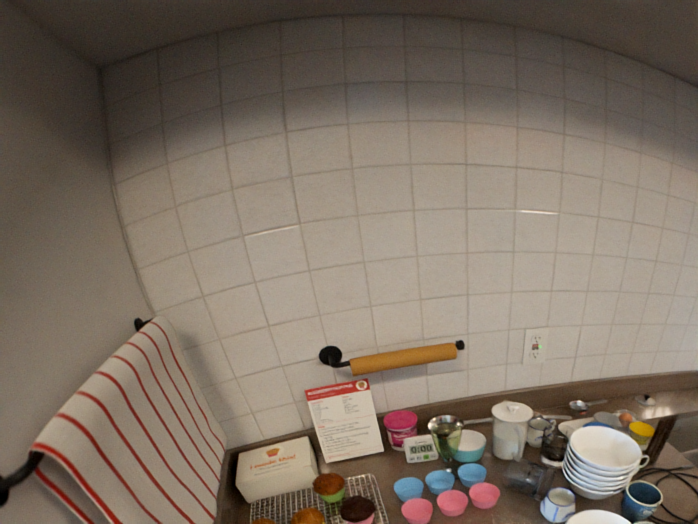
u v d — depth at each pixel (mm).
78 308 299
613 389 1084
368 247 589
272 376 746
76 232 242
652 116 390
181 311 553
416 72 284
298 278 596
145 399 386
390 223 560
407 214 553
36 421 242
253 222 473
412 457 884
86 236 270
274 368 733
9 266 143
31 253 170
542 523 757
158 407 421
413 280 675
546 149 477
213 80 179
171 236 428
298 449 841
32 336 219
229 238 481
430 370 872
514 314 808
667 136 439
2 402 187
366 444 900
